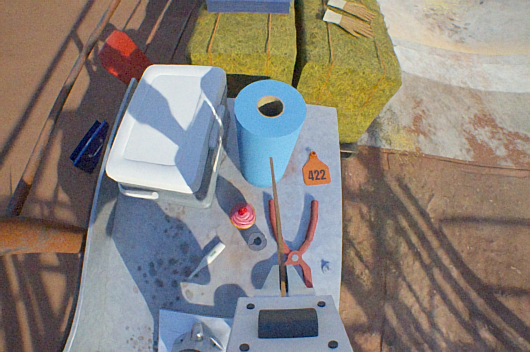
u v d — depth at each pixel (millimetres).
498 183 1644
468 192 1603
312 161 669
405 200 1561
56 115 467
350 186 1588
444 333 1266
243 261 580
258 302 174
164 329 497
